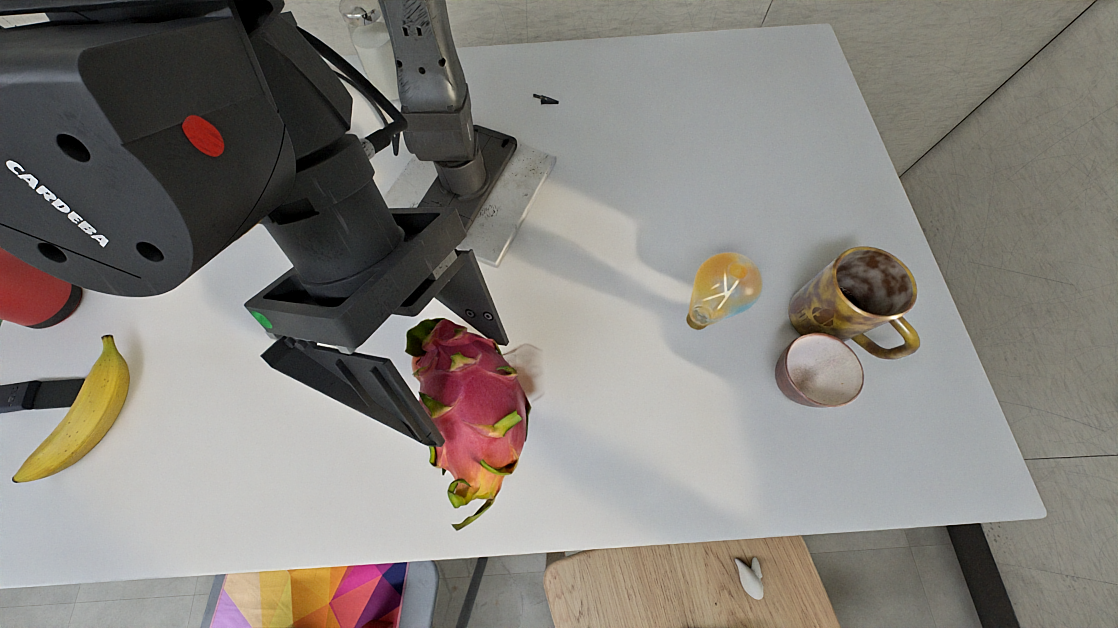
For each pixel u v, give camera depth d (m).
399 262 0.208
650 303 0.523
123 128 0.098
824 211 0.565
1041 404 0.853
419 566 0.677
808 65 0.661
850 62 0.813
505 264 0.548
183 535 0.441
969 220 0.973
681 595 0.655
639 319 0.516
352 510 0.446
